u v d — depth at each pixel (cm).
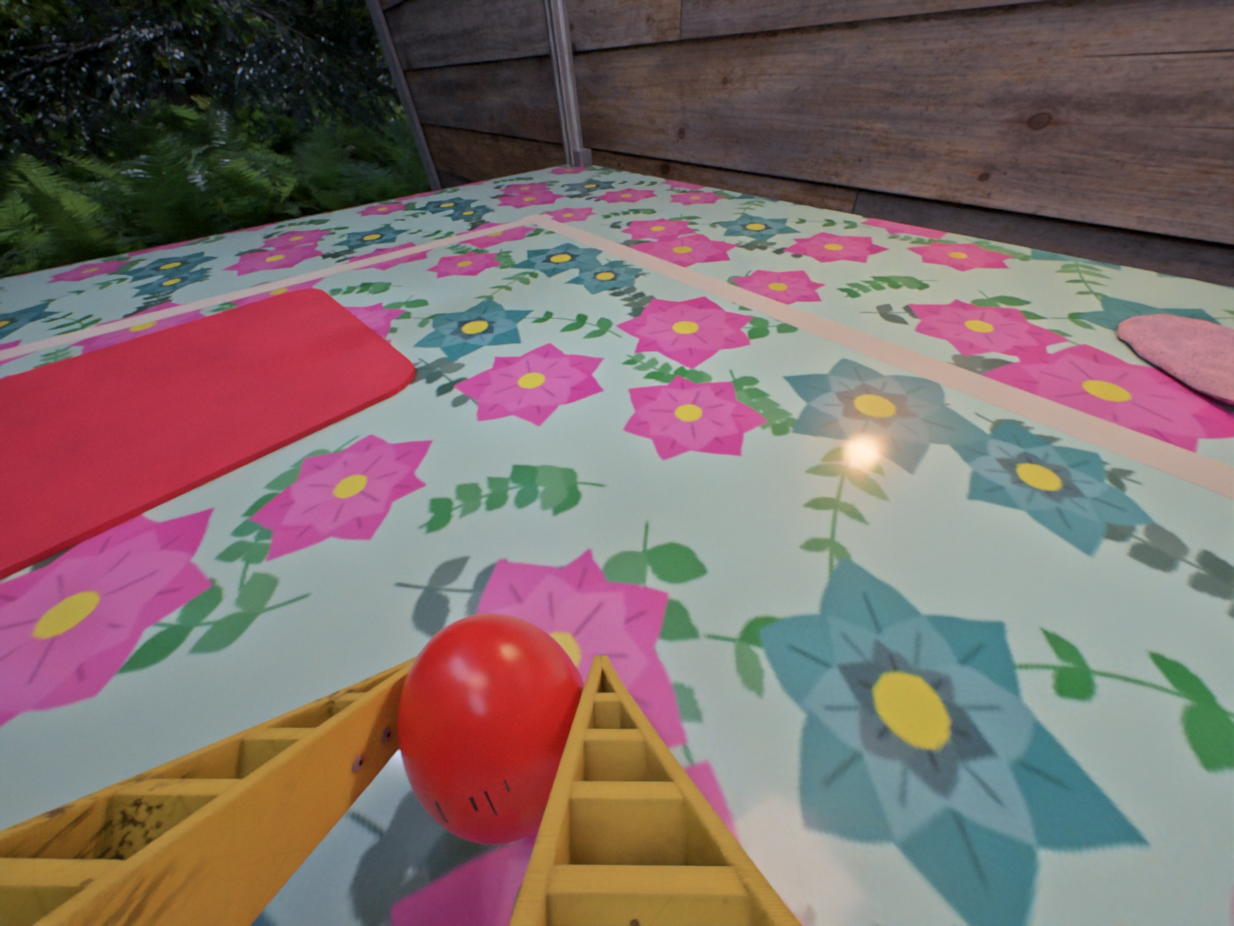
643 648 14.4
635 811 5.9
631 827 5.9
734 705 13.0
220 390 27.6
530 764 8.7
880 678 13.3
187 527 19.6
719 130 68.5
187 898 5.3
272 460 22.8
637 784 6.2
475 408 25.2
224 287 43.2
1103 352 25.7
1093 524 17.0
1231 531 16.4
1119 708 12.4
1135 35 34.9
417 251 48.1
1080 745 11.8
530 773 8.7
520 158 123.8
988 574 15.7
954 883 10.0
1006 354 26.2
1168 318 26.6
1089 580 15.3
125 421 25.6
